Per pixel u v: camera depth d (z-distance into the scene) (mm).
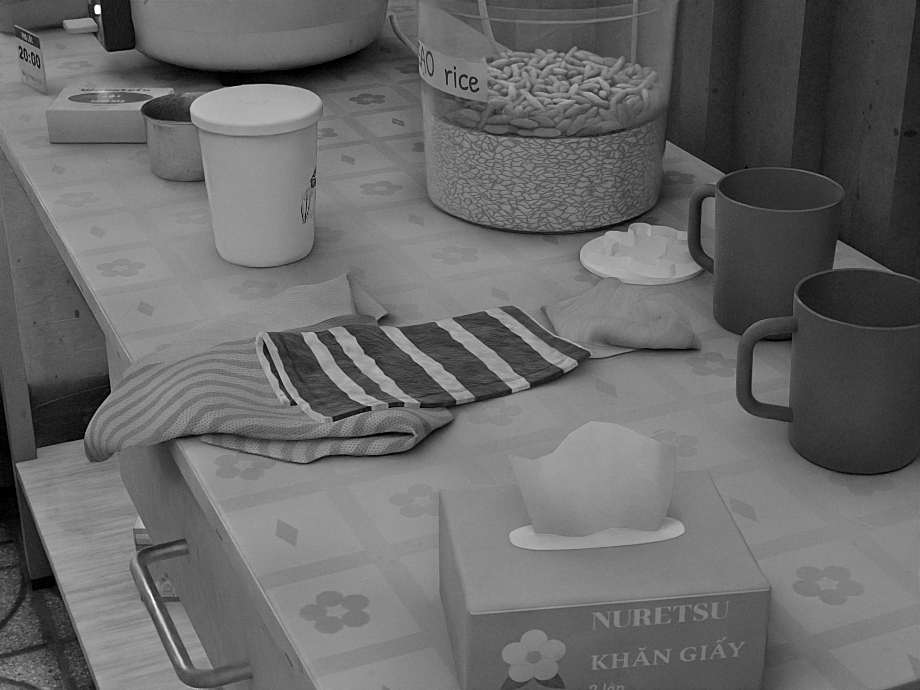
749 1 1306
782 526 821
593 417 927
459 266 1128
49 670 2009
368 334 991
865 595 766
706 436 906
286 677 778
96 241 1173
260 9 1458
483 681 672
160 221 1208
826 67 1222
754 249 990
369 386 942
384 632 741
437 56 1158
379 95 1492
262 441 901
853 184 1221
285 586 775
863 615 752
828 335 836
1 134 1402
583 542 699
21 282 2108
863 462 861
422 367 967
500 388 953
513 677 673
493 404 942
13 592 2163
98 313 1082
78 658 2031
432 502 844
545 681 676
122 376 984
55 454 2097
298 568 789
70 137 1370
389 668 717
